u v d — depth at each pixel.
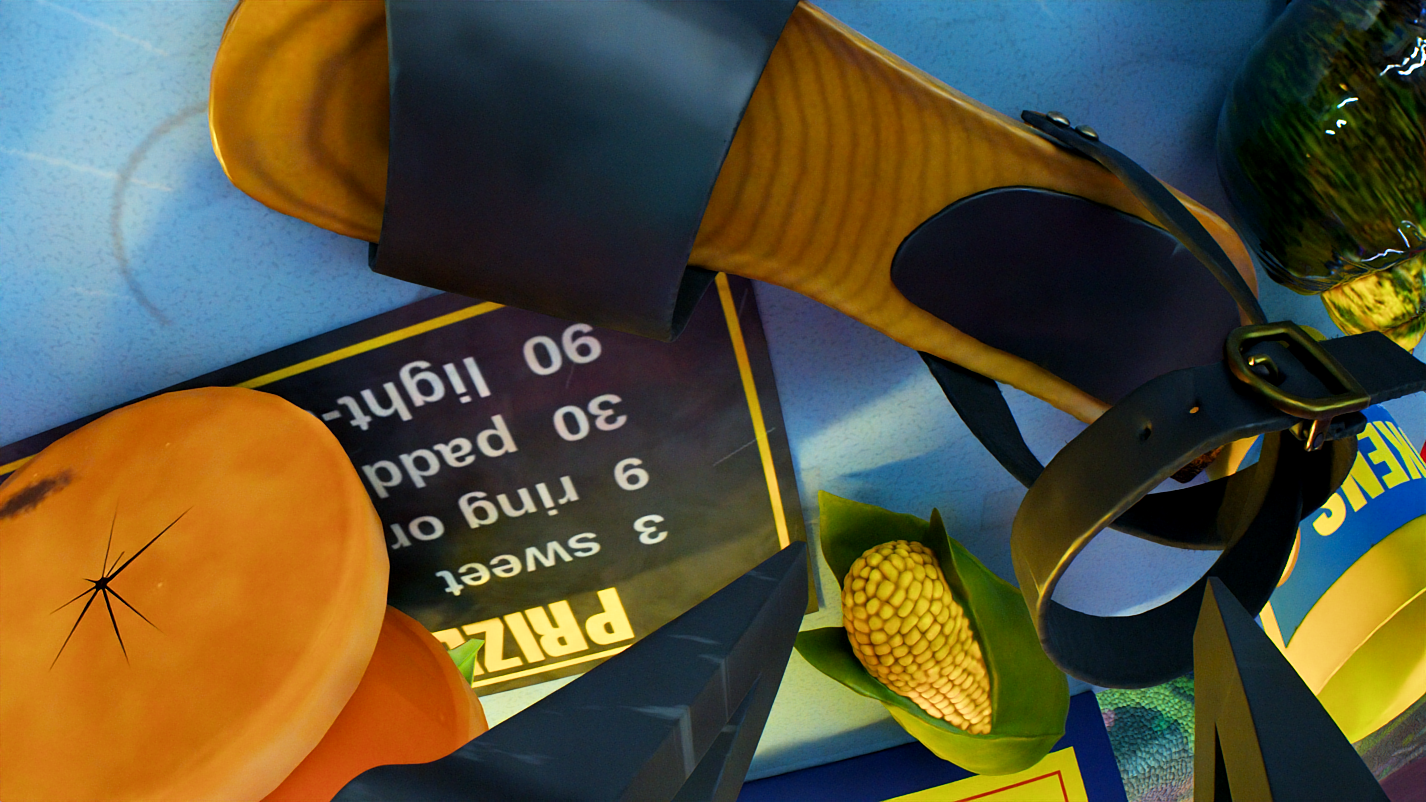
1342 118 0.138
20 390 0.305
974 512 0.312
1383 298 0.156
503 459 0.310
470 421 0.301
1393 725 0.423
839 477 0.306
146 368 0.296
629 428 0.298
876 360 0.274
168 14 0.224
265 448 0.266
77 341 0.291
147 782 0.211
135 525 0.266
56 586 0.263
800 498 0.313
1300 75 0.147
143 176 0.254
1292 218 0.164
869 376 0.278
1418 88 0.119
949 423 0.287
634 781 0.099
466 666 0.359
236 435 0.274
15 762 0.228
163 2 0.222
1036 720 0.299
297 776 0.249
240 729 0.212
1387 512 0.183
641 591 0.347
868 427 0.291
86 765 0.220
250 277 0.273
